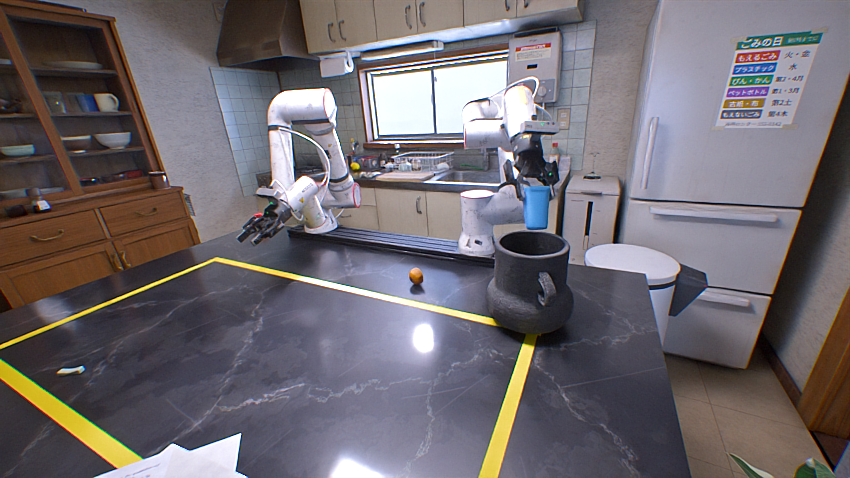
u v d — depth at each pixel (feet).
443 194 7.306
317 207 4.033
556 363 2.431
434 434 1.952
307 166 10.867
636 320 2.852
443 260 4.197
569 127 7.467
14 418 2.235
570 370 2.360
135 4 7.392
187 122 8.562
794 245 5.404
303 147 11.265
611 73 6.787
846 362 4.057
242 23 8.464
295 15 8.056
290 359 2.633
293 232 5.282
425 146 8.894
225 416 2.155
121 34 7.241
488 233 3.915
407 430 1.986
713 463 4.148
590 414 2.019
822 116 3.979
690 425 4.644
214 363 2.638
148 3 7.592
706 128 4.494
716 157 4.551
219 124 9.270
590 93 7.068
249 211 10.357
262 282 3.920
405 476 1.735
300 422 2.080
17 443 2.052
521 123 2.566
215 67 8.995
